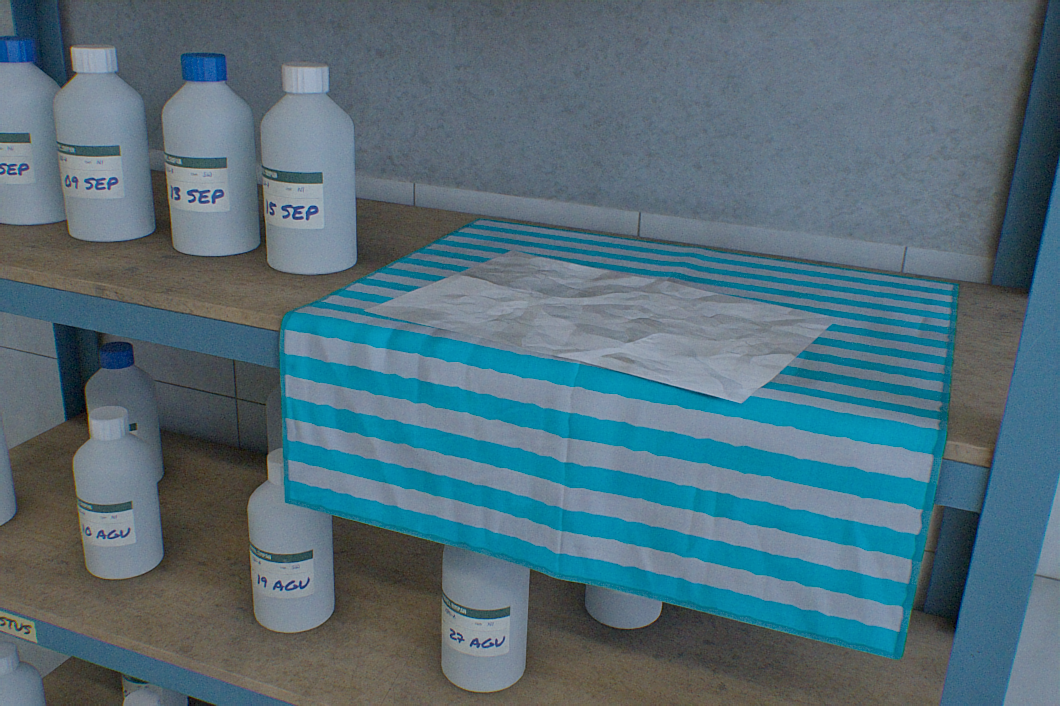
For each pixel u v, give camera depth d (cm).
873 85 91.9
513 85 104.5
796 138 95.8
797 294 86.9
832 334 78.0
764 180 98.1
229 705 93.2
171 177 89.2
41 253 89.9
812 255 98.7
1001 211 91.3
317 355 76.2
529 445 71.7
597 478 70.4
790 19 92.8
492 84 105.3
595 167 104.0
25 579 103.7
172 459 128.4
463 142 108.5
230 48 115.4
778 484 65.8
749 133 97.3
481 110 106.6
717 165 99.3
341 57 110.7
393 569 107.8
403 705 88.7
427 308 79.8
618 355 71.6
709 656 96.5
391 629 98.4
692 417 66.6
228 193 89.2
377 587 104.7
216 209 89.2
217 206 89.2
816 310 83.2
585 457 70.2
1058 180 54.6
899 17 89.4
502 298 82.8
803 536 66.3
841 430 63.4
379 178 113.6
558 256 94.8
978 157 90.6
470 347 72.1
